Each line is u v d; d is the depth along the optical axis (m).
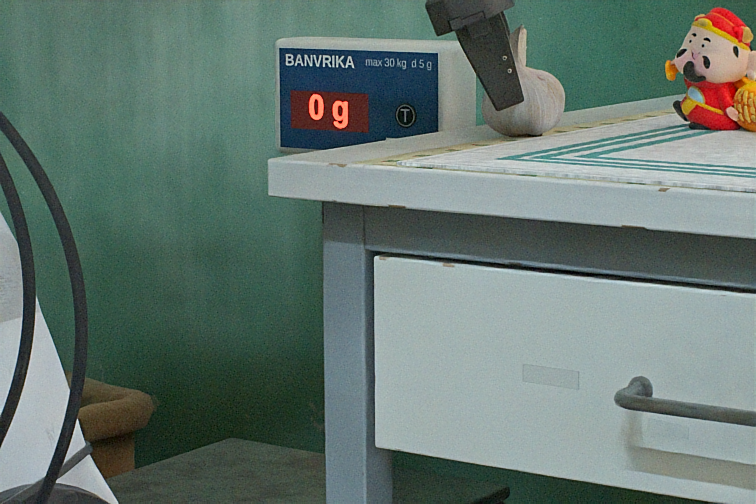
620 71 1.807
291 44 1.772
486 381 1.186
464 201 1.149
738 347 1.088
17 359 1.030
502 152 1.229
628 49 1.799
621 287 1.125
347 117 1.745
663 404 1.079
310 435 2.069
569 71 1.837
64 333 2.254
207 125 2.093
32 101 2.235
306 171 1.212
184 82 2.103
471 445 1.198
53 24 2.201
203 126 2.096
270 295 2.075
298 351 2.063
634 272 1.119
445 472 1.977
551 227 1.146
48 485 1.054
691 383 1.107
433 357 1.206
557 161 1.179
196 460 1.794
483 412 1.190
